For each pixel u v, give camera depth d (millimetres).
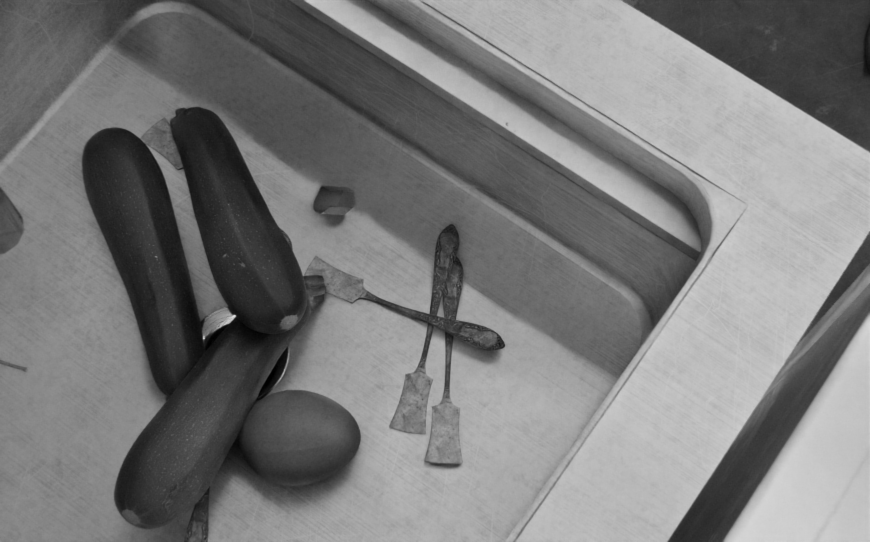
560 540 688
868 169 759
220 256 862
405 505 888
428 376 914
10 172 962
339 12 821
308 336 925
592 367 921
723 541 723
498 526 884
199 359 889
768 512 724
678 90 774
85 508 883
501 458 899
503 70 790
